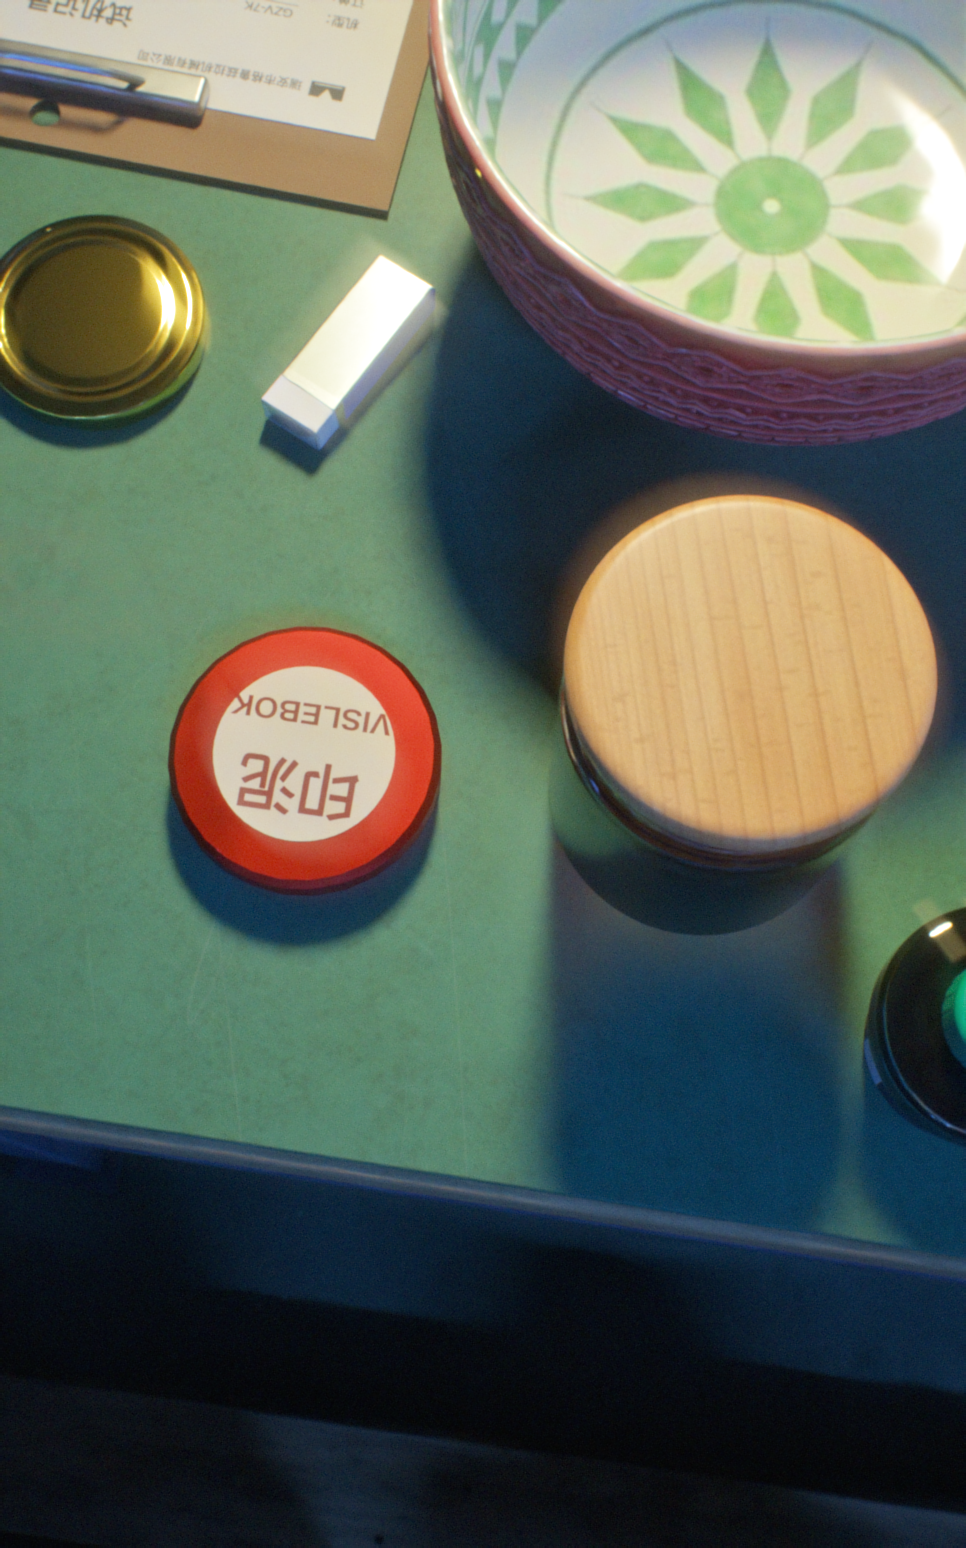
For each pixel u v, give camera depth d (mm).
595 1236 1271
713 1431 1234
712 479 536
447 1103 485
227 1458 1109
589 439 539
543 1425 1236
